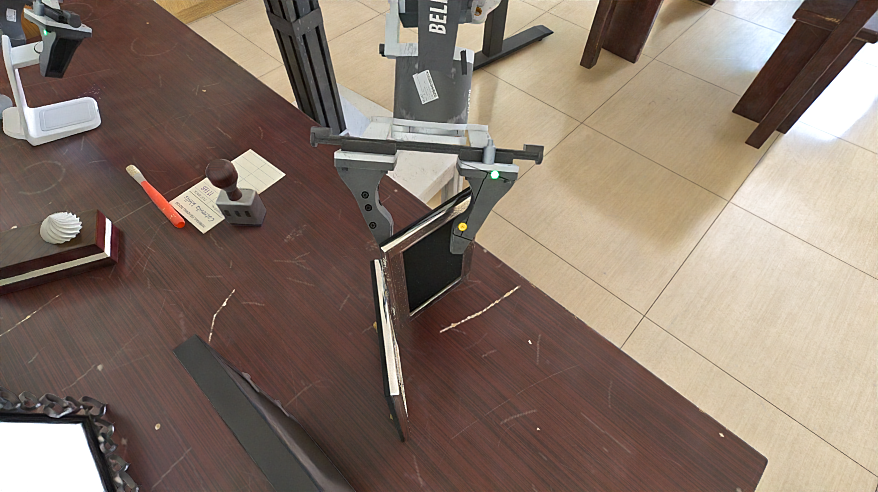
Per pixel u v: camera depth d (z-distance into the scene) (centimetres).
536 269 136.9
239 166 58.6
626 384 42.5
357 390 42.1
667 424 40.5
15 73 55.9
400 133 30.8
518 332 45.5
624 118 177.4
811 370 119.3
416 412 41.0
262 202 55.3
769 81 164.1
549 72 194.8
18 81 57.5
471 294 48.0
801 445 108.8
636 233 144.9
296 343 44.7
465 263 45.2
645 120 176.8
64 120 62.2
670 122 176.1
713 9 224.6
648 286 133.6
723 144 168.9
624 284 134.0
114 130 62.6
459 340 45.0
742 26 215.6
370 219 33.7
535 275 135.6
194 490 37.4
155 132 62.5
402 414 31.2
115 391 42.0
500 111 179.8
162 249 51.2
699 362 120.3
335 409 41.1
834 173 160.4
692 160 164.1
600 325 126.3
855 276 136.0
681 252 140.7
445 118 30.1
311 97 80.3
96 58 72.3
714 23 217.3
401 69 29.9
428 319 46.3
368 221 33.7
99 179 57.3
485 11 32.2
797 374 118.7
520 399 41.7
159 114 64.6
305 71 75.6
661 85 189.6
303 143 61.4
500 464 38.5
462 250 34.8
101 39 75.4
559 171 160.7
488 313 46.7
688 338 124.2
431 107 29.7
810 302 130.9
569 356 44.1
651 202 152.5
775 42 207.8
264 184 56.8
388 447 39.3
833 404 114.4
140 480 37.8
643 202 152.5
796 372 119.0
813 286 133.9
